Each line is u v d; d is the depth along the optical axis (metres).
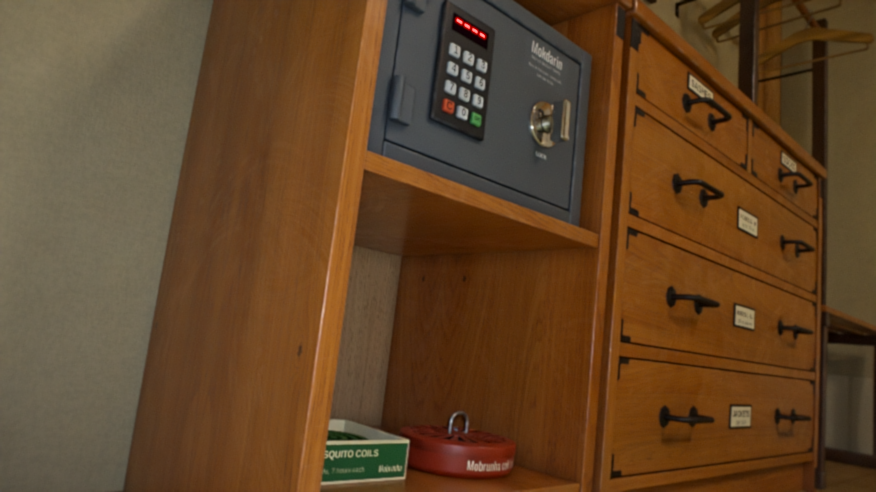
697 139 1.000
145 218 0.818
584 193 0.819
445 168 0.637
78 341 0.757
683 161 0.964
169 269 0.793
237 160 0.694
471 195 0.631
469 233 0.788
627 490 0.848
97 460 0.766
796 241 1.237
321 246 0.522
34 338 0.725
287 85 0.634
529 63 0.743
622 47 0.844
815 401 1.364
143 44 0.824
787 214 1.289
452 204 0.636
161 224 0.832
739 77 1.709
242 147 0.691
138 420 0.774
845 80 2.189
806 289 1.356
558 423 0.780
